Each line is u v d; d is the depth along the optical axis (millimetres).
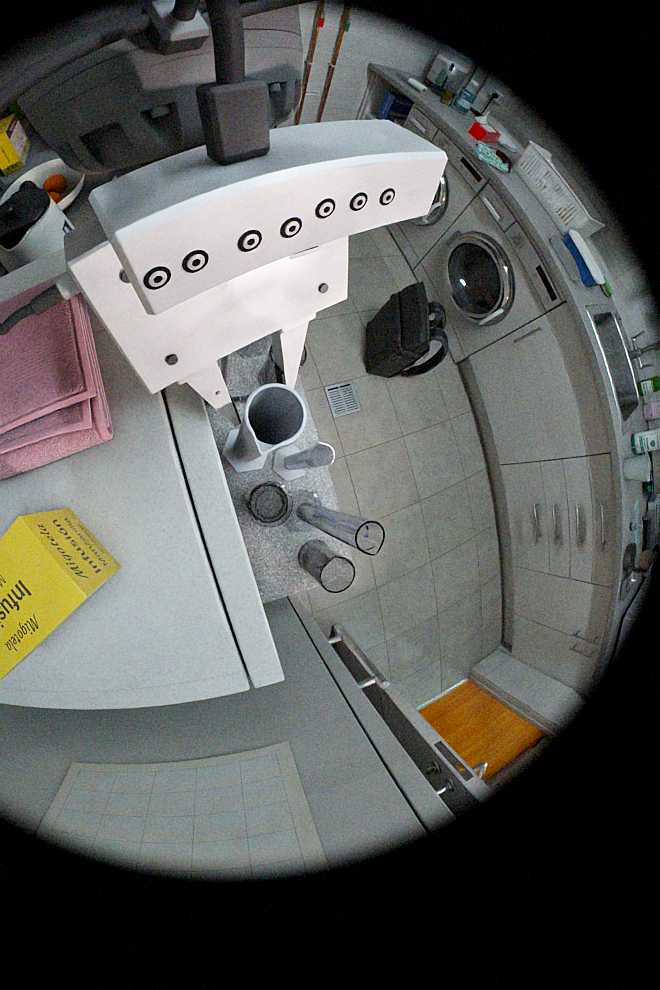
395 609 1349
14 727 221
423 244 1388
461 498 1427
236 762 176
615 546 539
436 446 1459
